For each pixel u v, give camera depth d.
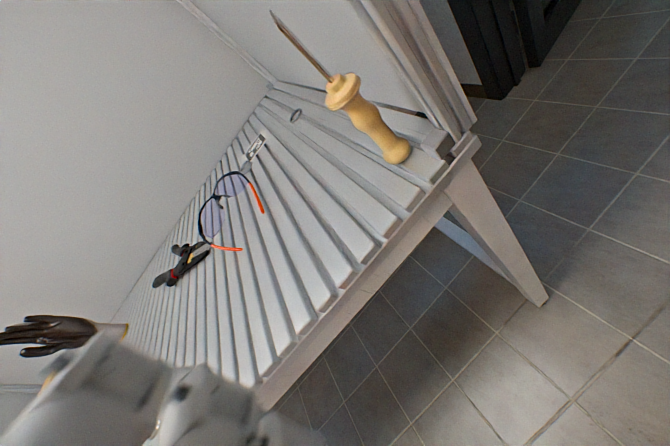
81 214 0.723
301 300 0.254
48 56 0.550
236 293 0.351
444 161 0.211
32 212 0.669
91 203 0.721
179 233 0.756
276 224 0.385
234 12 0.411
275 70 0.643
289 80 0.632
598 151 0.767
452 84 0.177
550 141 0.879
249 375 0.257
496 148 1.011
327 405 1.014
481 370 0.730
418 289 0.977
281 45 0.395
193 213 0.751
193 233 0.645
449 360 0.798
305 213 0.321
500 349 0.722
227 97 0.747
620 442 0.511
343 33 0.221
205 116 0.745
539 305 0.677
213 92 0.725
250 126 0.736
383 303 1.053
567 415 0.579
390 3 0.136
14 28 0.510
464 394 0.732
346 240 0.248
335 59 0.290
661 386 0.507
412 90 0.181
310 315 0.239
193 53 0.662
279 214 0.367
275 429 0.052
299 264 0.282
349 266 0.231
